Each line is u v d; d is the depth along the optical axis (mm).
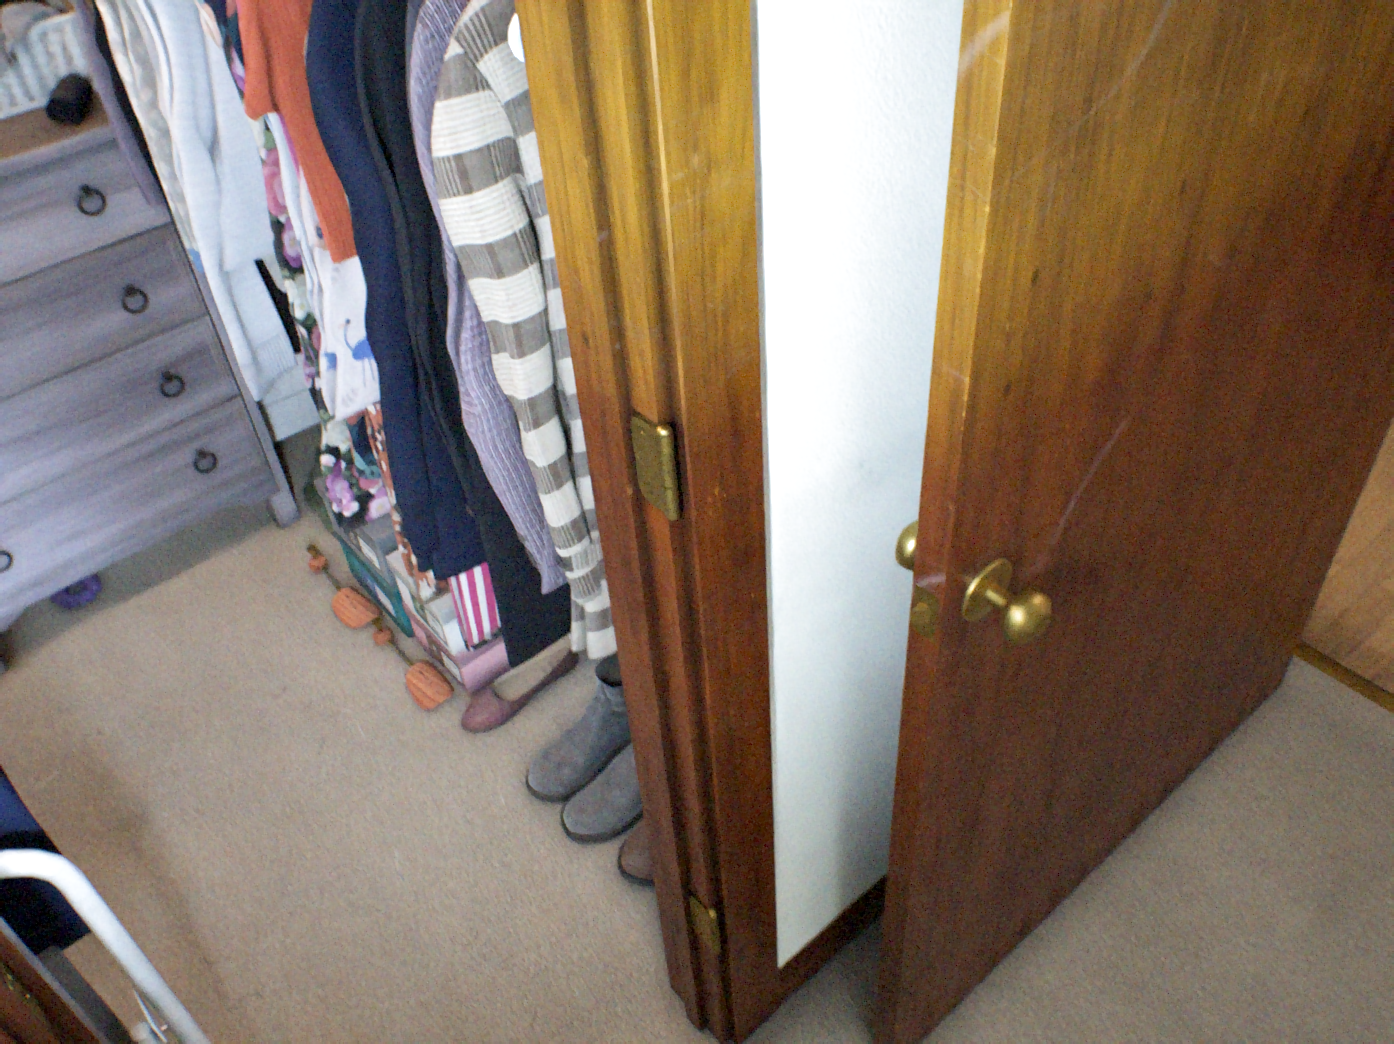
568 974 1801
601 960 1815
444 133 977
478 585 1824
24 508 2170
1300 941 1778
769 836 1432
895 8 897
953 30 953
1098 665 1380
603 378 963
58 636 2371
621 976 1795
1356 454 1674
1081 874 1824
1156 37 803
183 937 1880
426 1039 1740
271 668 2280
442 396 1298
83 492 2230
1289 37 929
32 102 1984
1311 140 1051
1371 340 1457
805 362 1040
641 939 1836
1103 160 836
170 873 1965
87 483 2226
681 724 1228
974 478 945
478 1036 1740
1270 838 1904
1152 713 1638
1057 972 1763
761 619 1174
